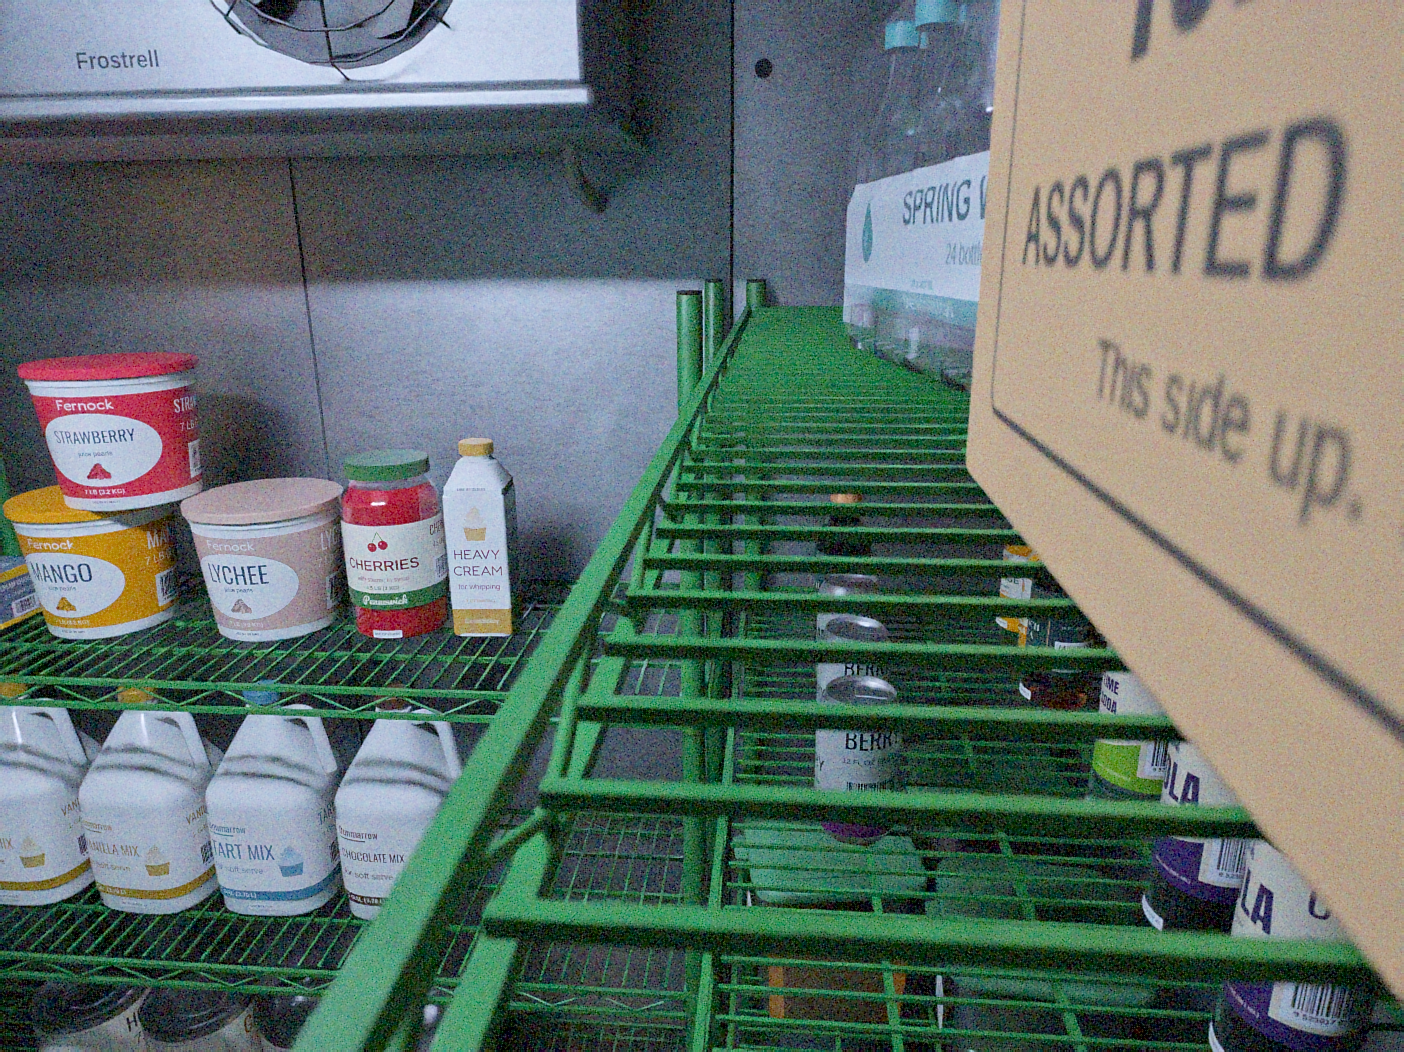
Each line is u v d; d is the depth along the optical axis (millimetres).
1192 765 592
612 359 1249
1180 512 138
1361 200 96
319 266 1247
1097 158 178
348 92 832
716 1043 1513
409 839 1161
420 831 1160
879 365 596
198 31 836
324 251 1241
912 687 1348
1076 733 144
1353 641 96
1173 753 609
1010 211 247
